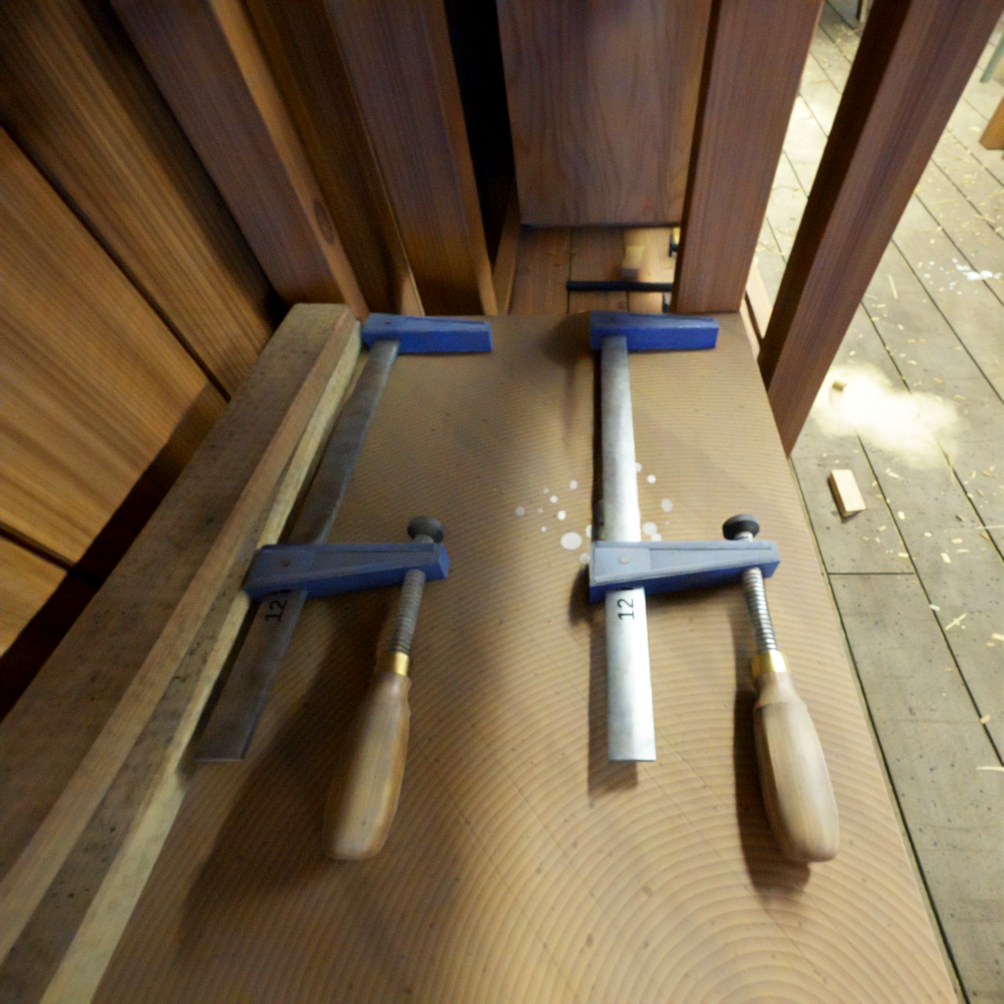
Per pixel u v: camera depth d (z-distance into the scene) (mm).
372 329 411
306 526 302
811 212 638
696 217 390
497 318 452
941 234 1519
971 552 890
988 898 612
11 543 258
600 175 1100
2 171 263
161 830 222
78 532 287
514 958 199
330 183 562
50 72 288
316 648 275
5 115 266
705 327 406
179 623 245
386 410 384
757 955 198
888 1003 191
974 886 619
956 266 1419
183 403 356
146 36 321
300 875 216
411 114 515
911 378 1159
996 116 1779
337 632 280
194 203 375
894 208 584
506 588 294
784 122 346
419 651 273
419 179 559
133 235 327
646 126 1033
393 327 412
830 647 270
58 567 278
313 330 378
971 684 758
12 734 214
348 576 276
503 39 939
